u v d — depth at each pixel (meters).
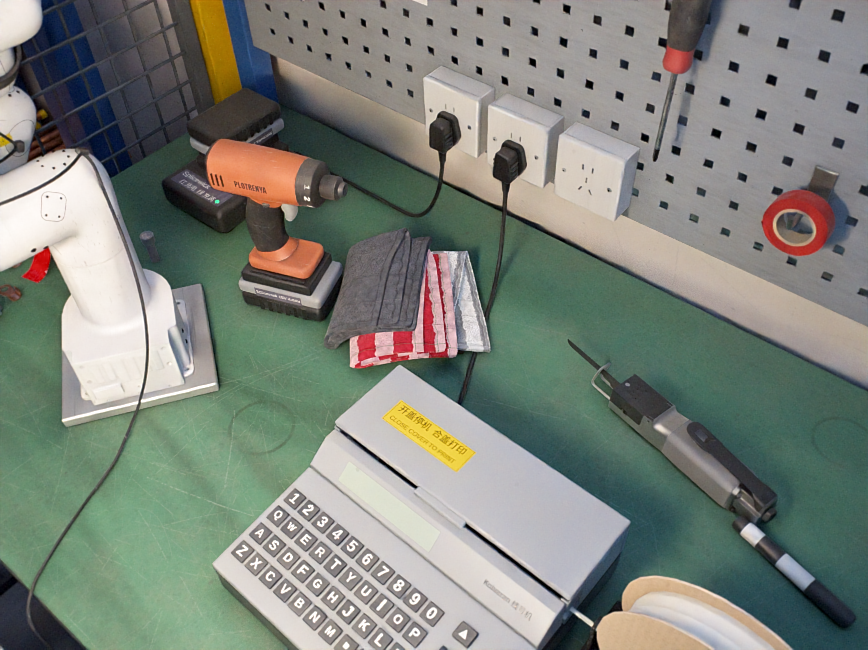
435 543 0.795
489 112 1.020
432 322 1.027
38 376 1.044
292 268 1.044
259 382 1.028
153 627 0.830
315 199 0.951
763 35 0.786
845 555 0.861
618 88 0.925
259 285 1.077
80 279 0.910
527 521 0.787
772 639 0.614
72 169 0.840
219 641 0.818
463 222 1.212
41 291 1.142
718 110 0.863
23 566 0.876
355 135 1.379
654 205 0.991
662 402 0.946
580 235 1.180
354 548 0.807
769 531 0.880
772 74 0.803
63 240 0.892
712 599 0.636
